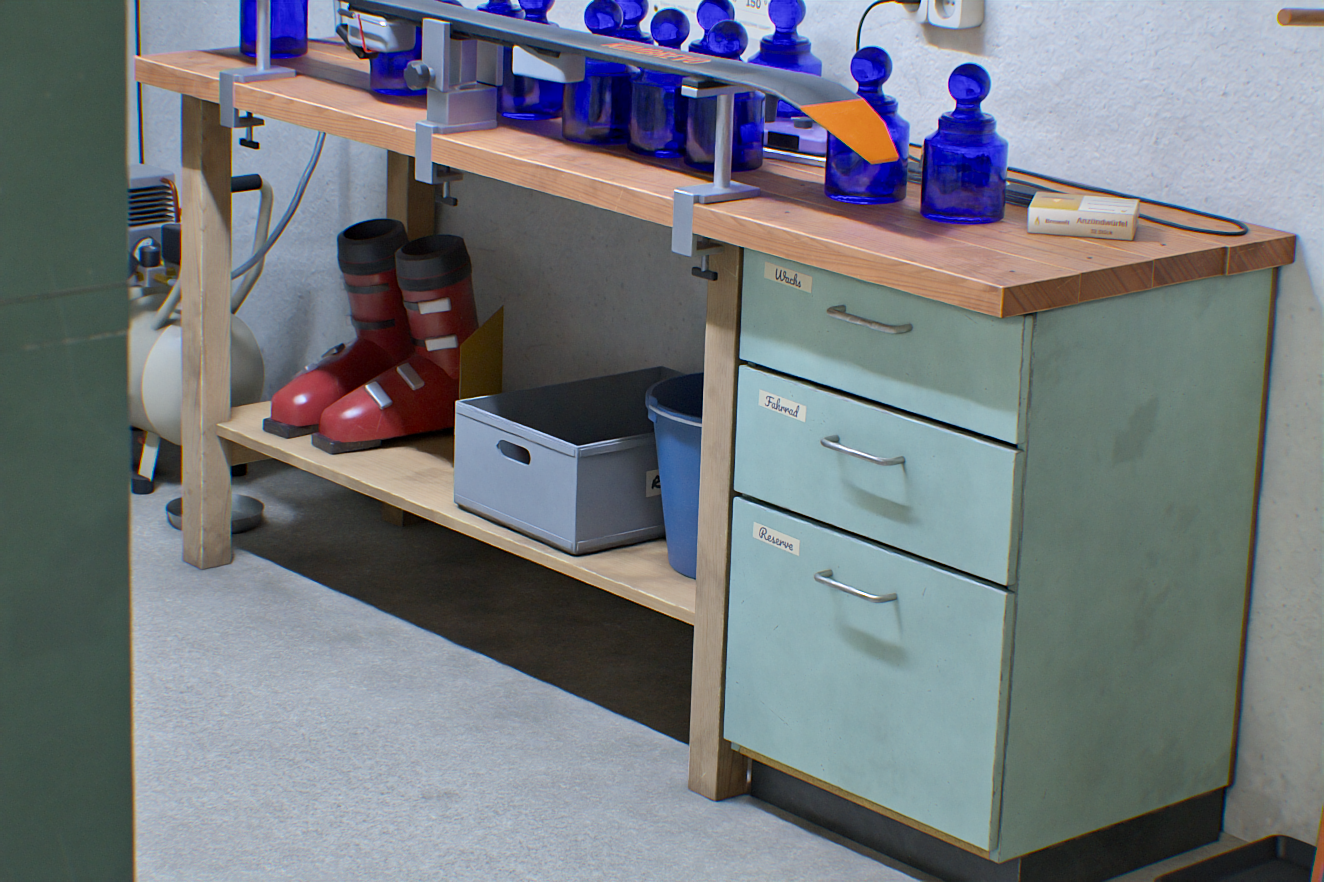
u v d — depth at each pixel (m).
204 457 5.626
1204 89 4.534
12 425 1.895
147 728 4.962
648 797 4.775
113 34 1.879
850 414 4.430
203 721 4.998
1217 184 4.544
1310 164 4.420
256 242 5.991
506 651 5.342
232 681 5.166
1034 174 4.749
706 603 4.712
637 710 5.109
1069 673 4.383
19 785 1.954
